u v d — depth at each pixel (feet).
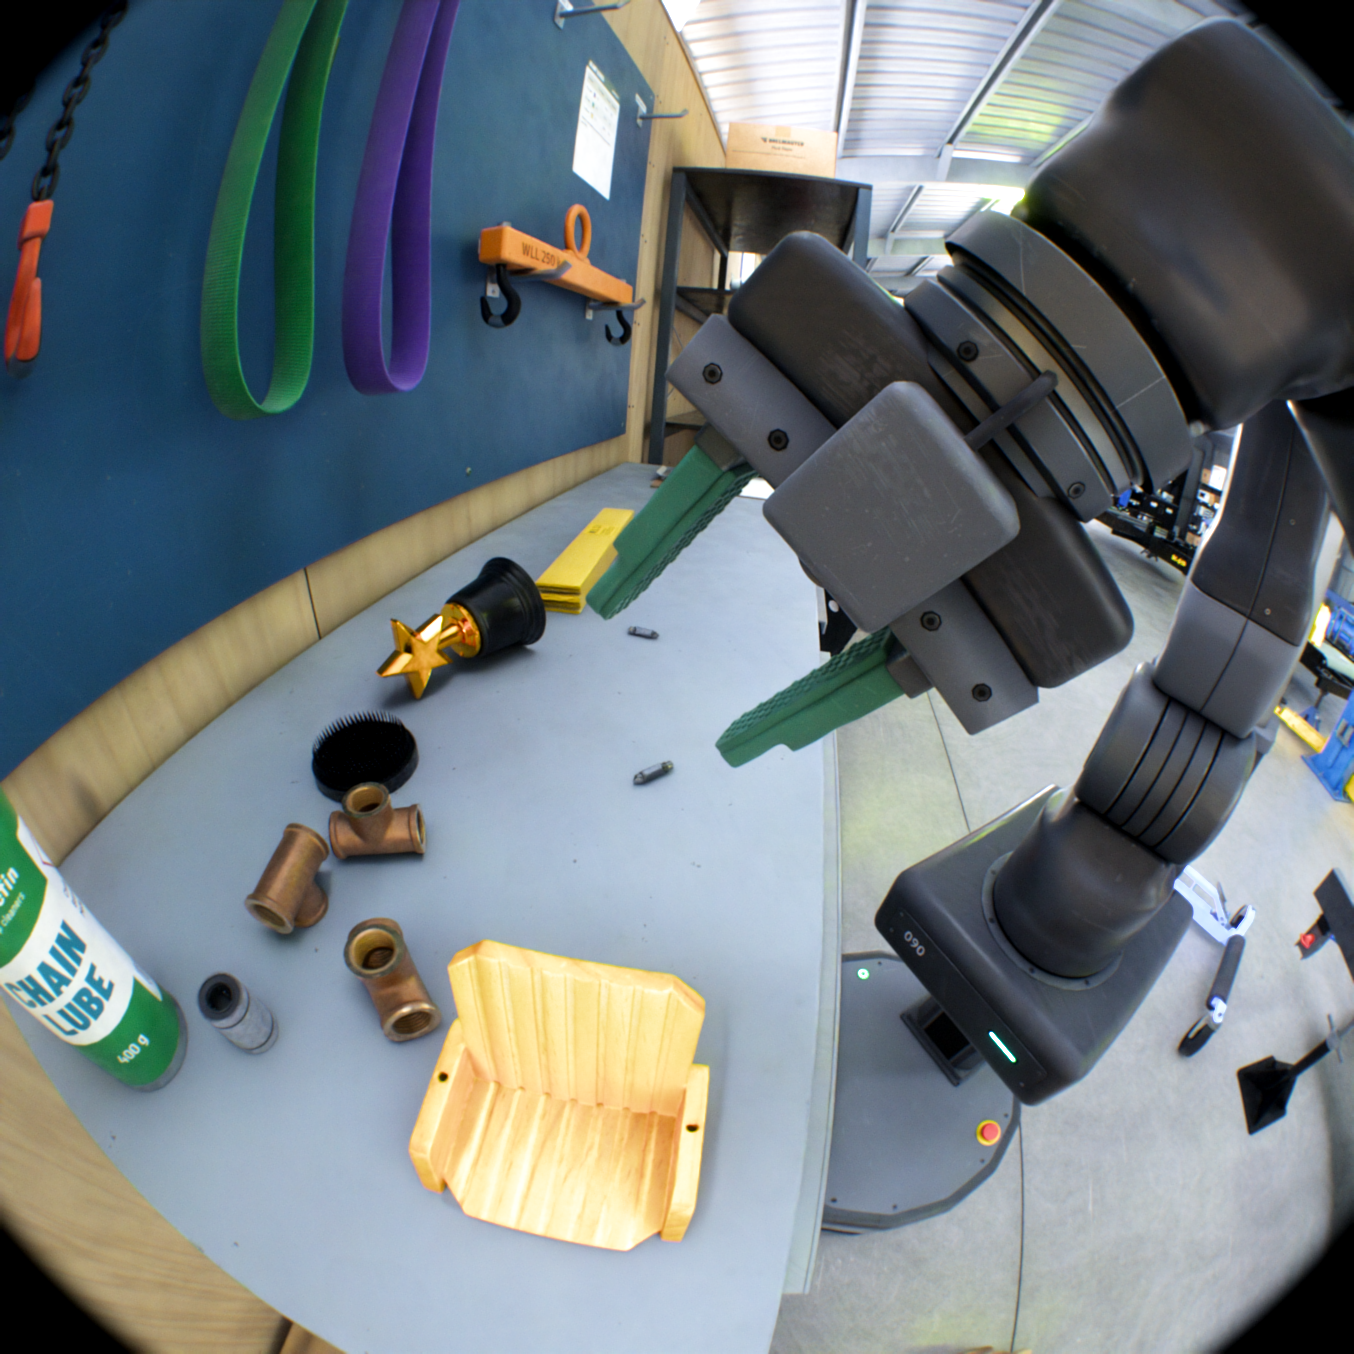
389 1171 0.436
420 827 0.973
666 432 5.489
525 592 1.504
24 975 0.214
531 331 2.534
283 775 1.058
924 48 4.126
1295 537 0.525
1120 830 0.975
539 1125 0.535
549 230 2.327
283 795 1.006
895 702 7.092
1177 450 0.206
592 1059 0.538
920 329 0.271
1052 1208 1.672
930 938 1.290
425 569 2.261
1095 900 0.963
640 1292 0.343
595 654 1.668
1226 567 0.653
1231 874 4.055
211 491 1.042
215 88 0.372
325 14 0.382
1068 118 5.090
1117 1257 1.059
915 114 6.762
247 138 0.517
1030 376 0.225
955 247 0.283
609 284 2.843
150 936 0.609
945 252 16.462
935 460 0.242
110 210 0.366
